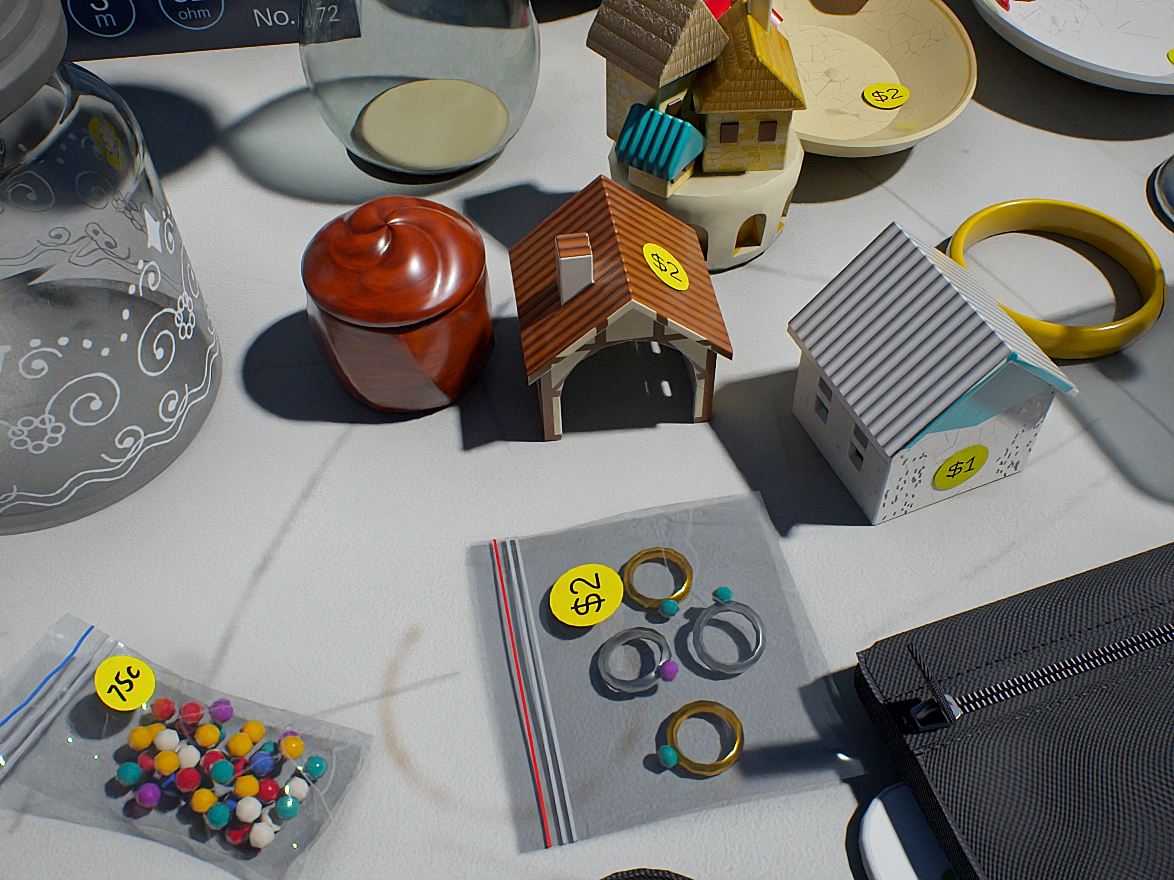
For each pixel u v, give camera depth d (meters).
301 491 0.373
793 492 0.369
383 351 0.364
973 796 0.281
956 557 0.352
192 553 0.358
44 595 0.349
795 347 0.410
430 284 0.357
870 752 0.312
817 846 0.296
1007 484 0.369
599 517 0.364
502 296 0.430
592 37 0.398
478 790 0.307
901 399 0.328
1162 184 0.456
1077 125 0.491
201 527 0.364
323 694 0.326
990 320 0.324
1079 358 0.400
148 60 0.537
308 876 0.293
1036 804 0.280
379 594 0.347
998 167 0.474
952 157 0.479
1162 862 0.270
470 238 0.371
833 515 0.363
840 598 0.343
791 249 0.444
